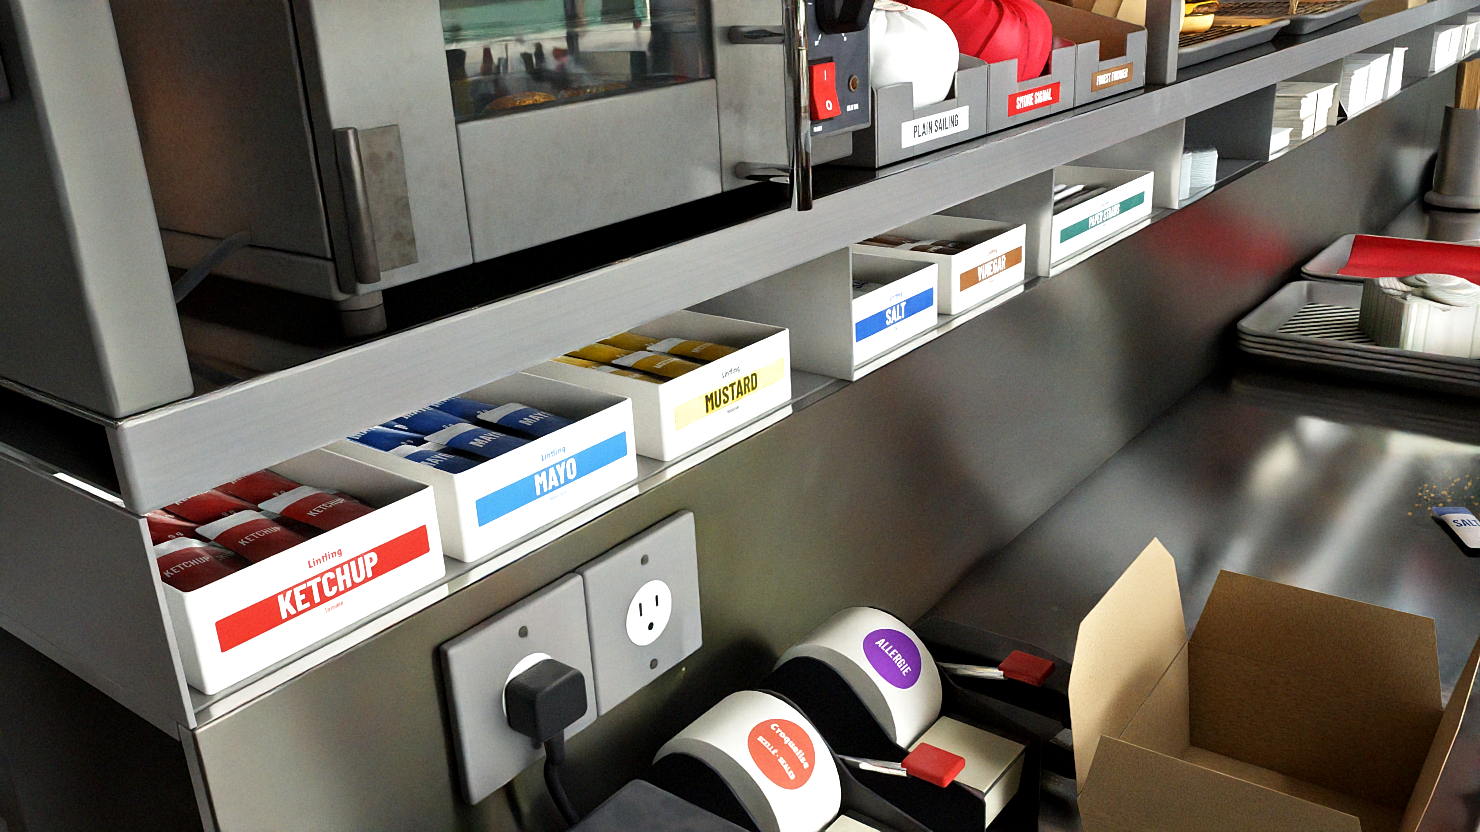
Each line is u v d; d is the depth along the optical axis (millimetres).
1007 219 1005
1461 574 942
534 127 548
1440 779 722
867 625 706
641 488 648
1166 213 1196
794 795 607
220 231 540
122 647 477
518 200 549
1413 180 2112
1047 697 744
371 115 482
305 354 479
